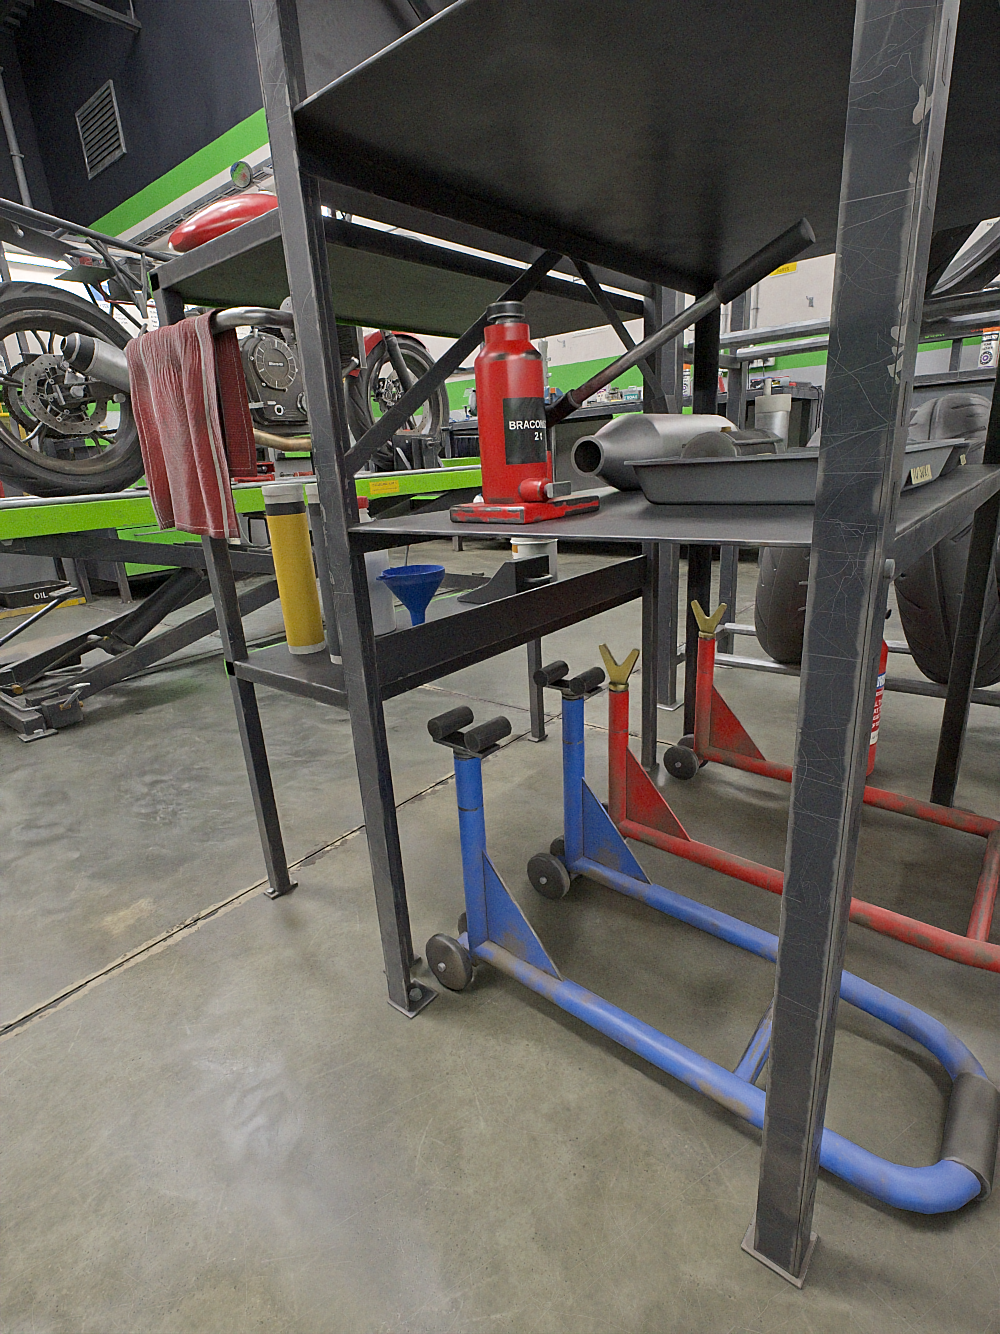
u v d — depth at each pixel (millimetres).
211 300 872
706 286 1210
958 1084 664
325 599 884
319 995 869
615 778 1072
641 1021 726
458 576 3112
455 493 3077
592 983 861
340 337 2681
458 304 984
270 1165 661
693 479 638
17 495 3771
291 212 574
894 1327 512
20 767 1633
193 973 922
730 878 1050
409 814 1301
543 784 1385
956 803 1218
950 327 1447
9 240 1945
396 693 843
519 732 1652
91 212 8181
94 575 3869
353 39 644
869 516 358
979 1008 787
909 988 822
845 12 460
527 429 583
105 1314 551
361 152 621
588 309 1077
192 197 6831
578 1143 663
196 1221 615
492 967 898
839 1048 747
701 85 543
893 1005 746
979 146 696
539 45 476
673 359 1493
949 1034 711
